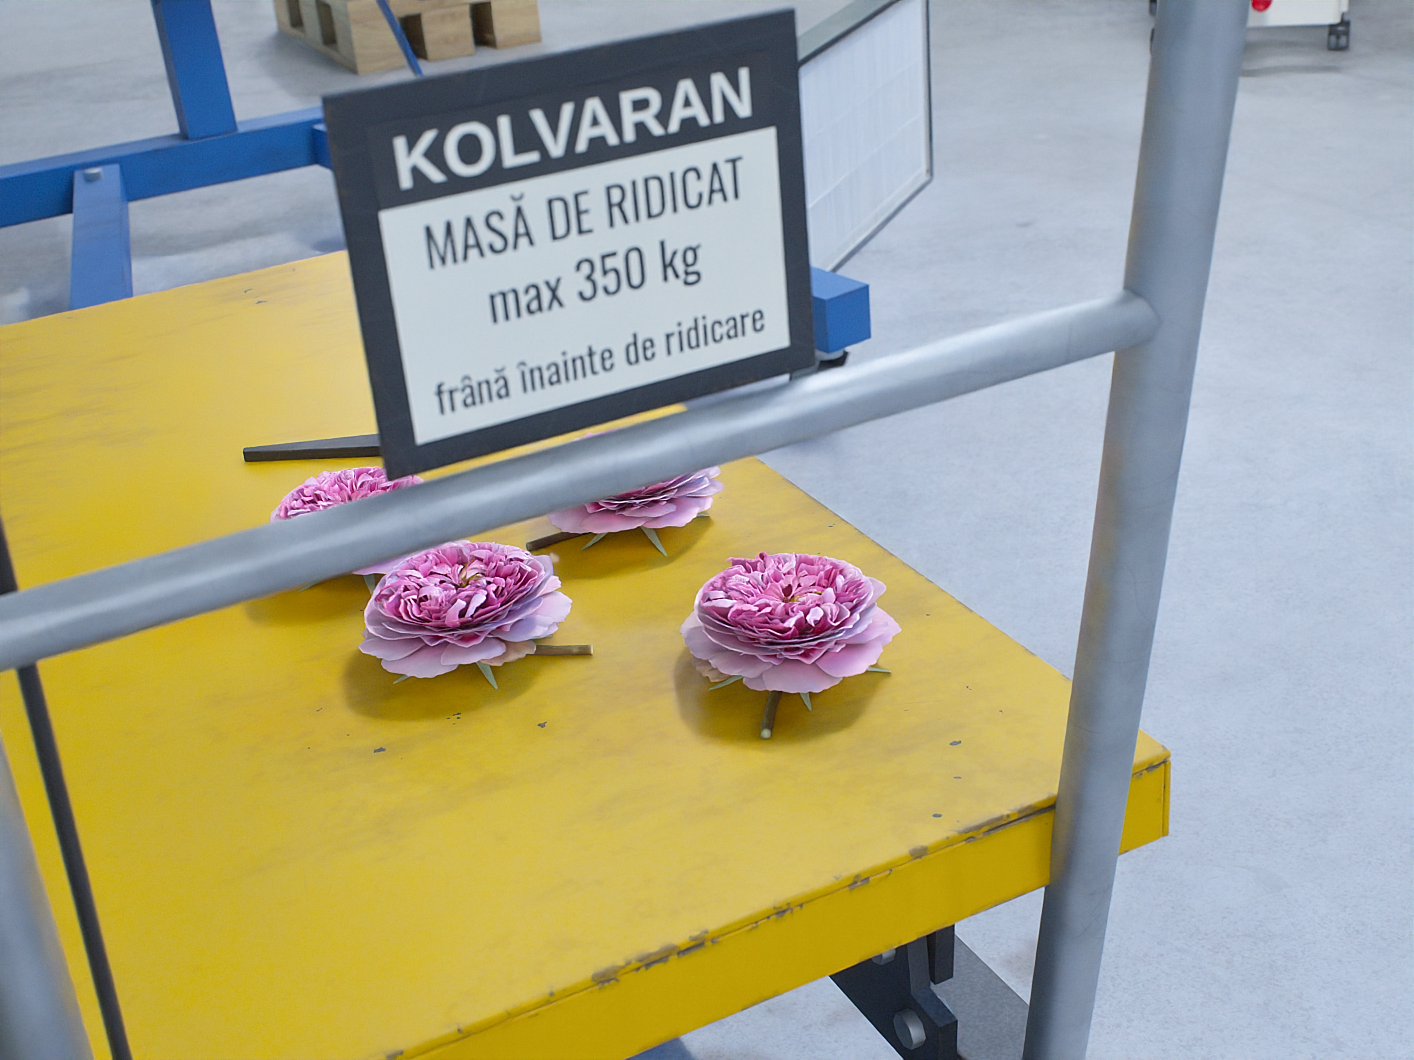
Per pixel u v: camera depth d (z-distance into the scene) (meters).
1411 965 1.217
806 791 0.783
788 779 0.791
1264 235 2.493
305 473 1.114
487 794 0.800
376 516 0.522
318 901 0.743
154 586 0.499
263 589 0.513
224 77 2.704
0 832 0.509
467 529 0.535
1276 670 1.543
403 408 0.527
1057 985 0.805
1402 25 3.452
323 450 1.128
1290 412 1.989
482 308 0.526
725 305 0.561
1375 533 1.737
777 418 0.569
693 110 0.533
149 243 2.871
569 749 0.825
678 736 0.828
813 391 0.575
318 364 1.274
